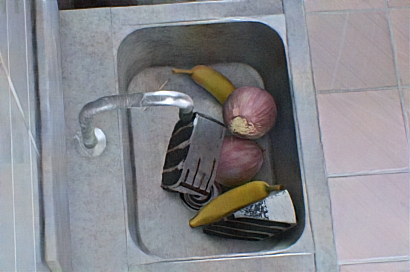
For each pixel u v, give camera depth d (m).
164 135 1.394
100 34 1.294
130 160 1.375
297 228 1.258
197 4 1.307
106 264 1.202
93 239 1.211
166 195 1.367
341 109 2.187
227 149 1.309
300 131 1.253
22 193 0.789
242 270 1.199
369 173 2.144
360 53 2.228
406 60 2.222
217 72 1.387
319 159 1.242
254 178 1.374
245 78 1.420
